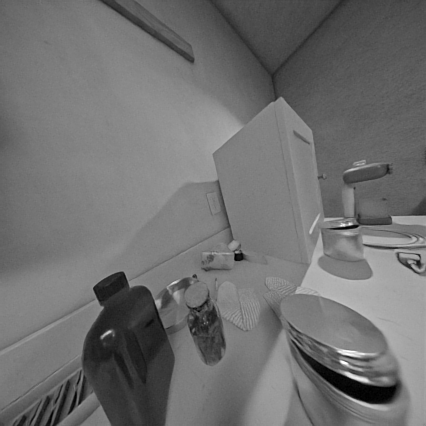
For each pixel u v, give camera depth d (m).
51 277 0.252
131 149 0.365
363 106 0.881
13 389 0.207
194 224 0.493
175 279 0.407
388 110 0.811
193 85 0.545
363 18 0.788
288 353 0.175
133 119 0.375
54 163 0.266
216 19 0.696
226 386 0.160
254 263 0.410
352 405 0.082
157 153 0.416
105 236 0.312
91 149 0.307
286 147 0.296
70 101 0.289
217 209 0.580
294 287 0.267
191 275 0.440
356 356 0.087
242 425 0.130
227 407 0.144
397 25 0.714
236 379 0.164
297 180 0.316
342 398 0.085
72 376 0.218
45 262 0.248
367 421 0.080
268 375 0.160
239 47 0.849
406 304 0.194
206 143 0.571
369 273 0.263
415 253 0.256
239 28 0.822
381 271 0.260
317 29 0.942
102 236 0.308
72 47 0.298
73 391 0.188
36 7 0.265
